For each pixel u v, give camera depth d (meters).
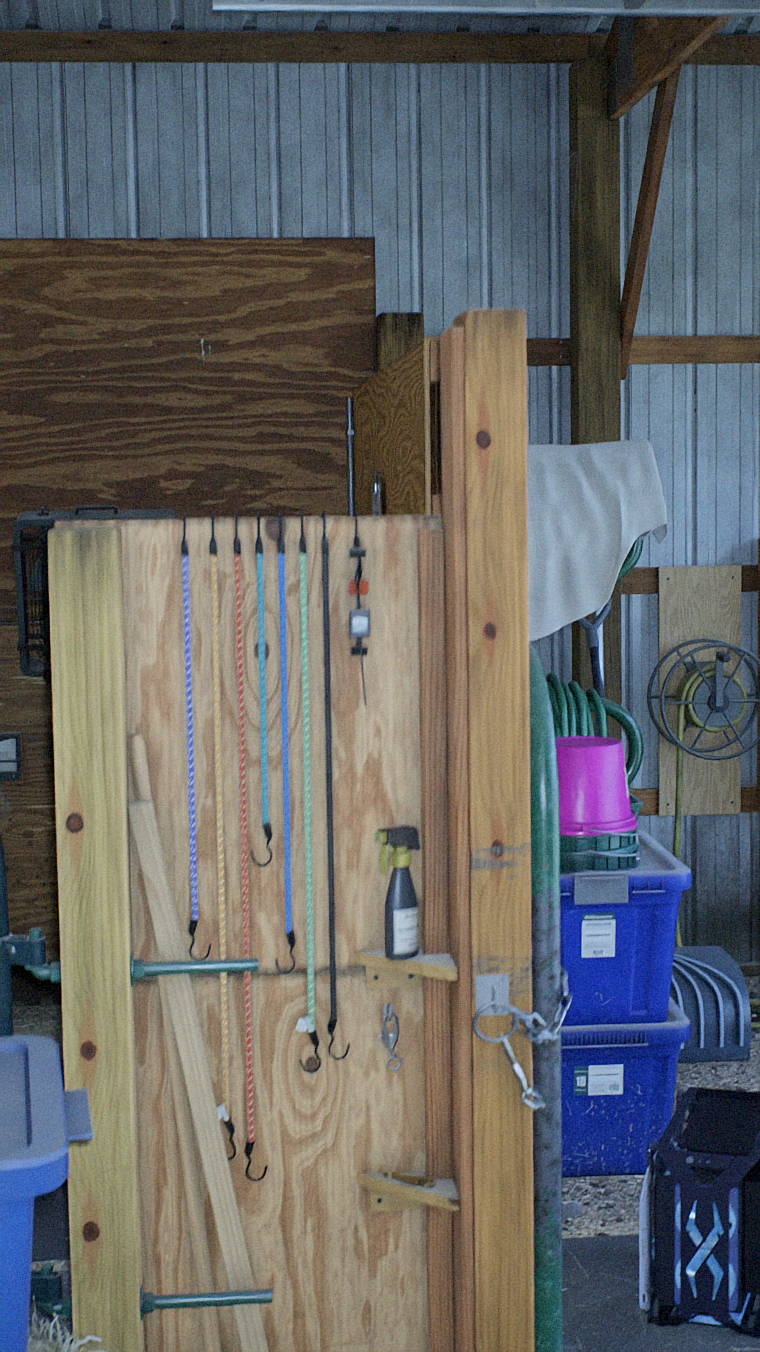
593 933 4.573
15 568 5.903
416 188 6.210
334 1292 3.040
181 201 6.130
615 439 6.152
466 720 2.829
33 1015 6.171
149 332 6.097
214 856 2.952
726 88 6.253
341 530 2.921
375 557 2.930
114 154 6.092
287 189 6.152
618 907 4.567
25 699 6.175
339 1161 3.019
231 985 2.975
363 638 2.941
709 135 6.269
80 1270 2.851
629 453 5.374
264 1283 3.028
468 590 2.808
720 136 6.269
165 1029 2.944
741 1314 3.827
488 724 2.828
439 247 6.219
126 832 2.828
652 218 5.787
